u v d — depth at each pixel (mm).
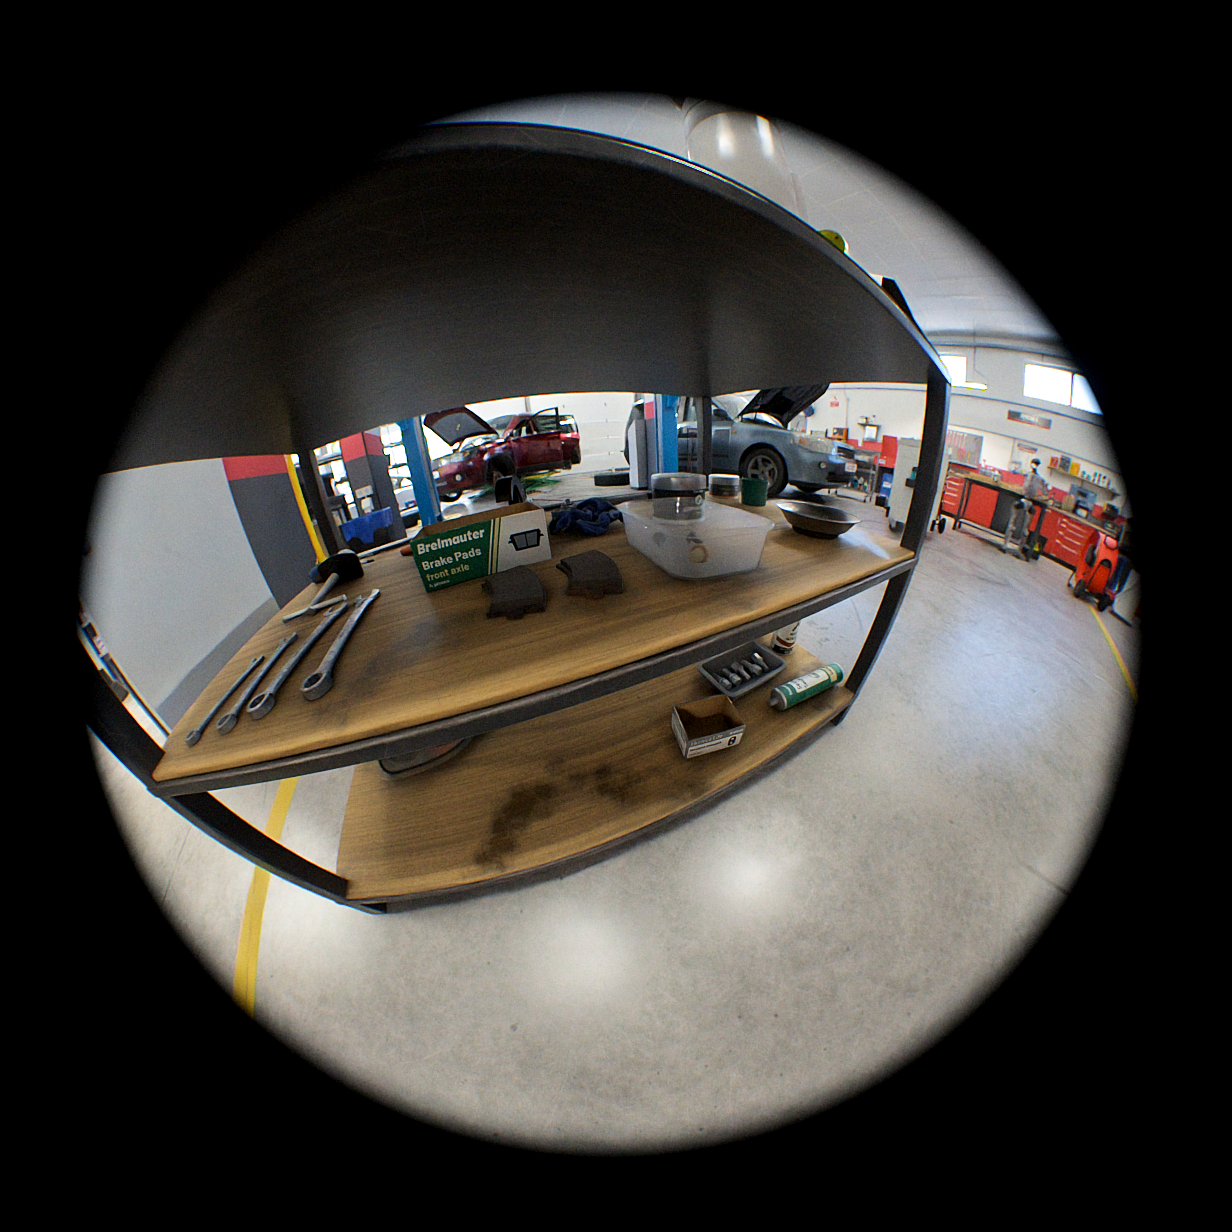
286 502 1407
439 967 255
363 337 156
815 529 394
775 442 3012
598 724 575
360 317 126
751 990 220
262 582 1119
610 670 208
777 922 303
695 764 478
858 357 251
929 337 2518
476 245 95
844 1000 158
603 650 208
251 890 238
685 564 333
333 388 228
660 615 242
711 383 565
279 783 498
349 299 98
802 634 954
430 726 169
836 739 584
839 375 349
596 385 582
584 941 319
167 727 375
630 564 343
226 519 813
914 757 479
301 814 442
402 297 125
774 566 317
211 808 122
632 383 581
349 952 229
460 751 525
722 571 311
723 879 386
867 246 1235
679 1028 189
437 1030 162
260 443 254
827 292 134
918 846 317
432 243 81
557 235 101
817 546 377
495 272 131
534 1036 182
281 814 424
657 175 52
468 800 435
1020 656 612
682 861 426
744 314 215
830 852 377
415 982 223
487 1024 189
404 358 236
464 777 475
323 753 143
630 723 571
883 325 150
